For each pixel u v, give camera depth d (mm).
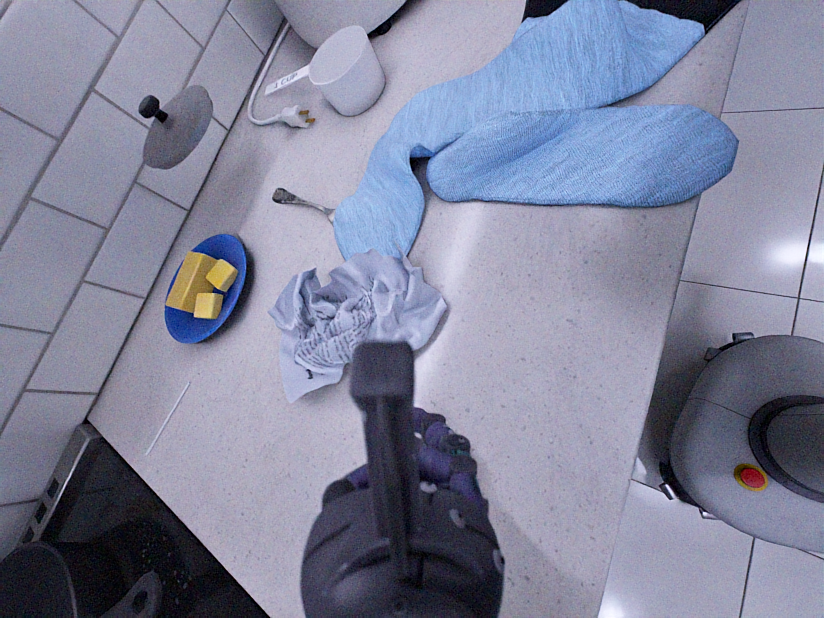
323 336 318
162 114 373
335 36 403
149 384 442
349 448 291
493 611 80
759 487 629
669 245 232
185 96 379
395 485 59
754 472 632
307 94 485
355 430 294
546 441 229
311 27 442
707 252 994
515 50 305
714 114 245
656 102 265
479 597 78
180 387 413
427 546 78
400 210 331
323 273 366
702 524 833
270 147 486
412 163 358
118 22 414
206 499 343
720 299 947
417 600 69
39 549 379
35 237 398
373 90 400
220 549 318
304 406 325
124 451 423
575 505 212
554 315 251
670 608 814
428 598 70
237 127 546
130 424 434
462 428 255
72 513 431
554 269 261
